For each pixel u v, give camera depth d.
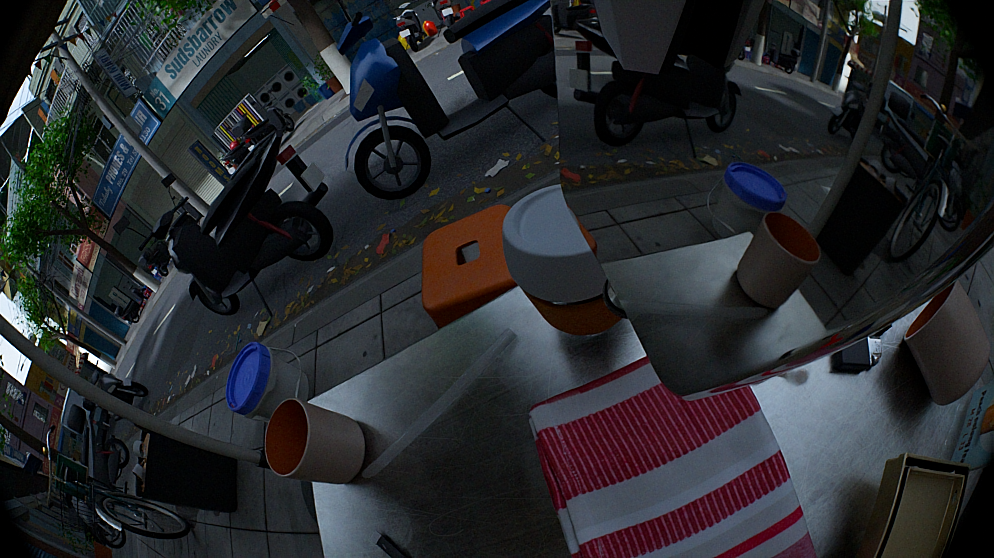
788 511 0.102
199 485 0.790
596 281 0.161
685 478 0.157
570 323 0.204
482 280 0.638
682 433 0.175
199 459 0.869
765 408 0.160
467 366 0.291
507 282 0.611
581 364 0.248
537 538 0.180
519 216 0.202
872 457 0.083
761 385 0.171
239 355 1.042
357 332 1.196
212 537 0.838
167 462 0.701
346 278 1.648
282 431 0.257
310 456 0.212
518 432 0.236
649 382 0.204
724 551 0.113
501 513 0.201
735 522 0.121
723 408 0.169
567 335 0.268
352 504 0.246
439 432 0.262
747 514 0.120
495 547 0.185
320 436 0.228
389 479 0.251
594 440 0.198
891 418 0.085
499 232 0.697
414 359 0.320
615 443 0.191
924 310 0.086
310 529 0.758
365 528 0.226
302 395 1.085
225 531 0.842
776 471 0.123
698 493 0.147
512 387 0.261
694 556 0.121
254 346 1.028
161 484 0.612
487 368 0.281
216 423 1.305
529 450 0.224
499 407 0.255
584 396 0.218
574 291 0.166
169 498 0.613
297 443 0.269
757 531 0.108
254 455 0.555
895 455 0.066
